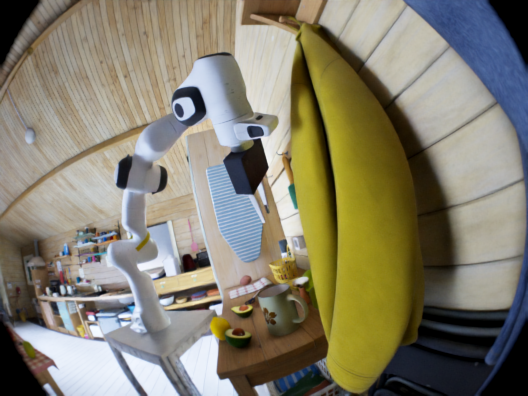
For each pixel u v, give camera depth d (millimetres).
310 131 311
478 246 138
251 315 585
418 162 263
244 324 520
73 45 496
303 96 334
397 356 210
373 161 207
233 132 327
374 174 202
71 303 1516
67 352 668
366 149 213
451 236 202
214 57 253
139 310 519
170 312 735
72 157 1298
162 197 2730
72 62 606
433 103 193
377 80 297
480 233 136
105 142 1432
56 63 470
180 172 2429
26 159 731
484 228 127
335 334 200
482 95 89
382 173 199
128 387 667
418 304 180
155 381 887
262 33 736
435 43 131
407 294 148
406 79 228
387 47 233
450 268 200
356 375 149
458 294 167
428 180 247
